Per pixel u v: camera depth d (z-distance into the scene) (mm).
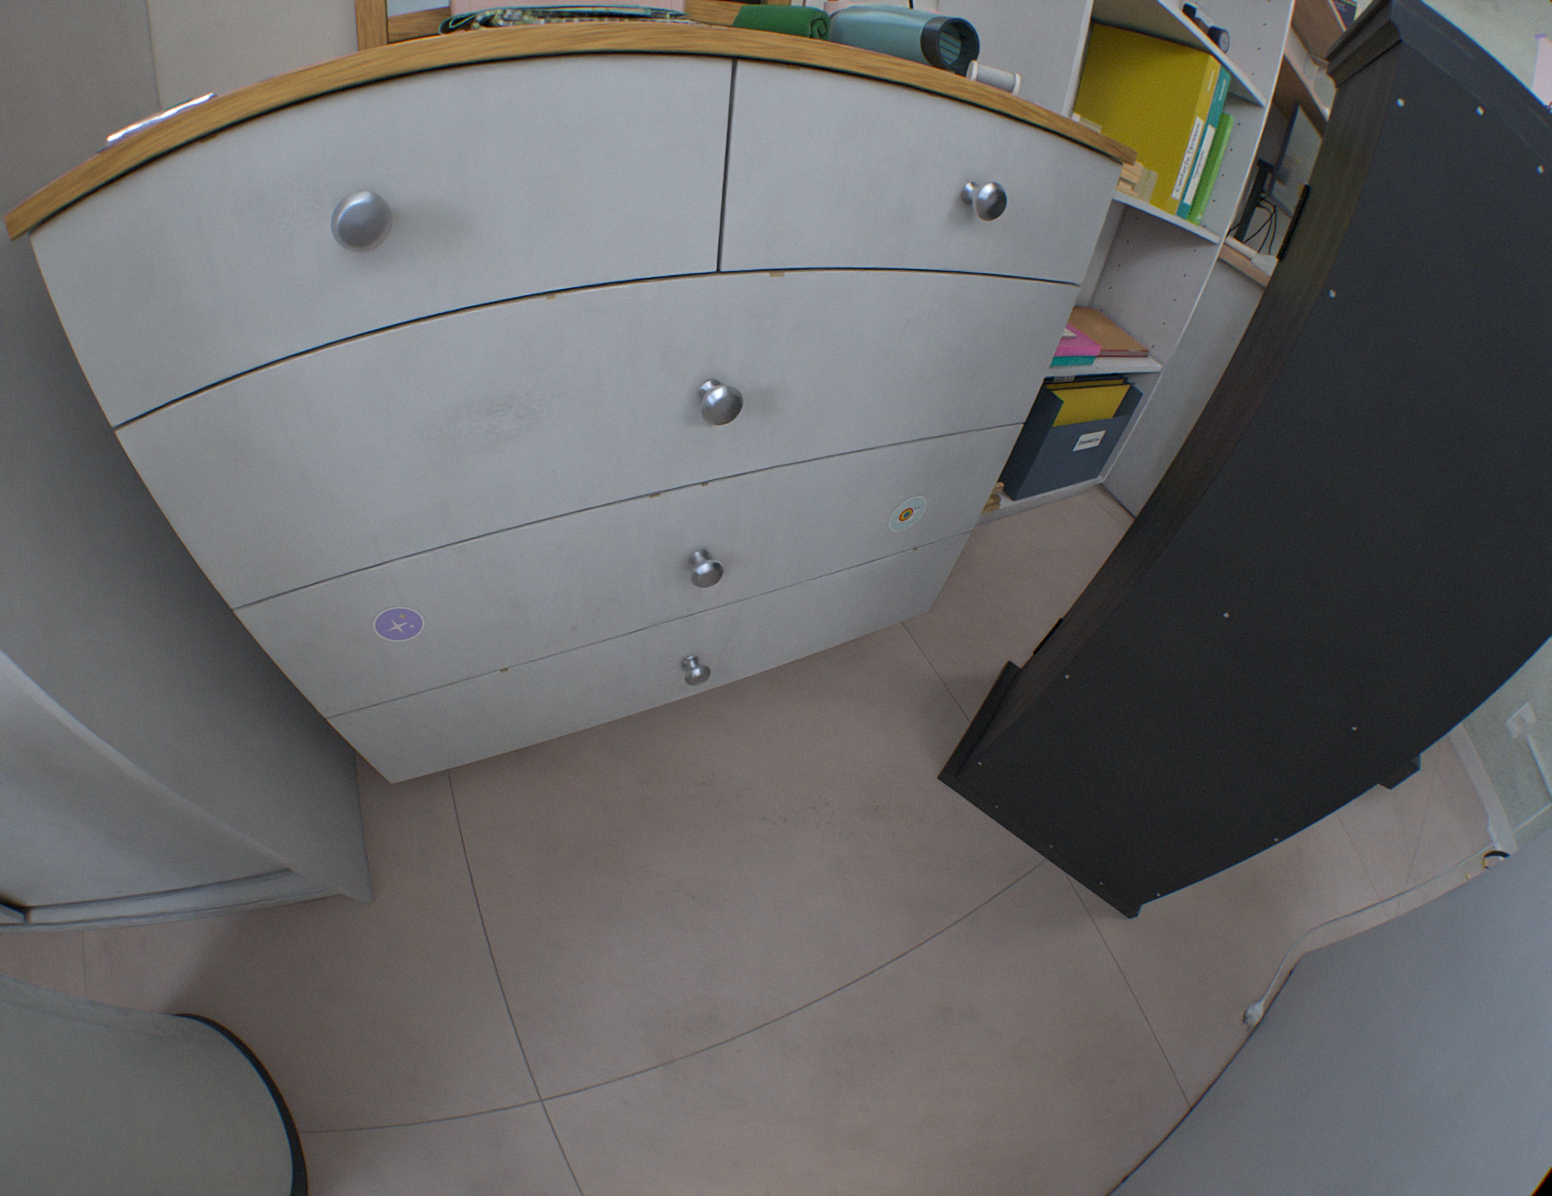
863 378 487
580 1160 444
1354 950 394
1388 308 164
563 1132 466
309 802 557
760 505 562
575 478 448
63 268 151
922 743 848
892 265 404
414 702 571
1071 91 445
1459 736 742
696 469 494
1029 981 599
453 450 382
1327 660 306
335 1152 382
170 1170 173
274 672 570
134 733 283
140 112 256
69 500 245
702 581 562
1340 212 174
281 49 330
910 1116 489
